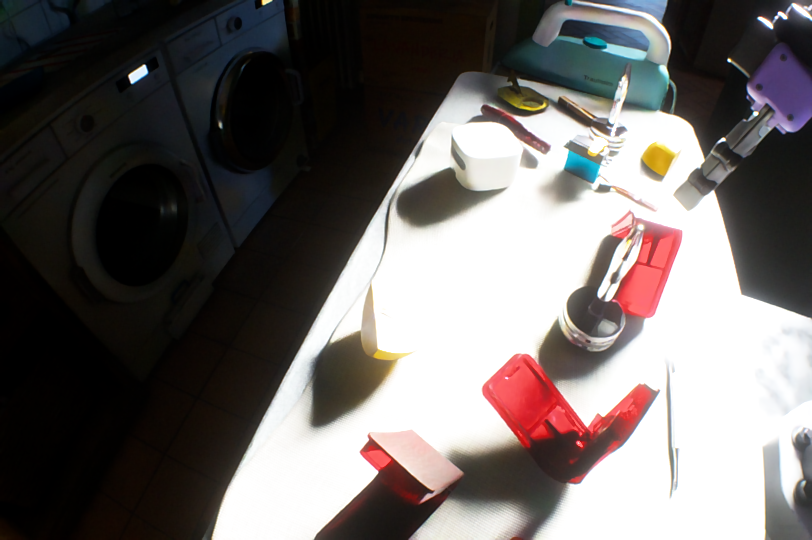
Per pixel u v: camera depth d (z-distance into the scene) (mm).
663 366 306
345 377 303
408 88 1695
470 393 297
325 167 1928
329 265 1544
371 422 282
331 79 1941
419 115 1780
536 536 232
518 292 352
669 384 296
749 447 257
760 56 197
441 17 1427
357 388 298
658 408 284
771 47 189
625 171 468
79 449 980
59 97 671
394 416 285
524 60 651
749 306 433
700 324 331
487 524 238
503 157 400
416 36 1511
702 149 1997
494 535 234
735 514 227
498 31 1802
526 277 363
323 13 1913
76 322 974
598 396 291
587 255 382
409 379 304
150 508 971
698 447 262
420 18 1450
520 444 271
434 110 1739
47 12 968
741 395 283
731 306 342
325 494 250
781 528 255
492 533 235
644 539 225
